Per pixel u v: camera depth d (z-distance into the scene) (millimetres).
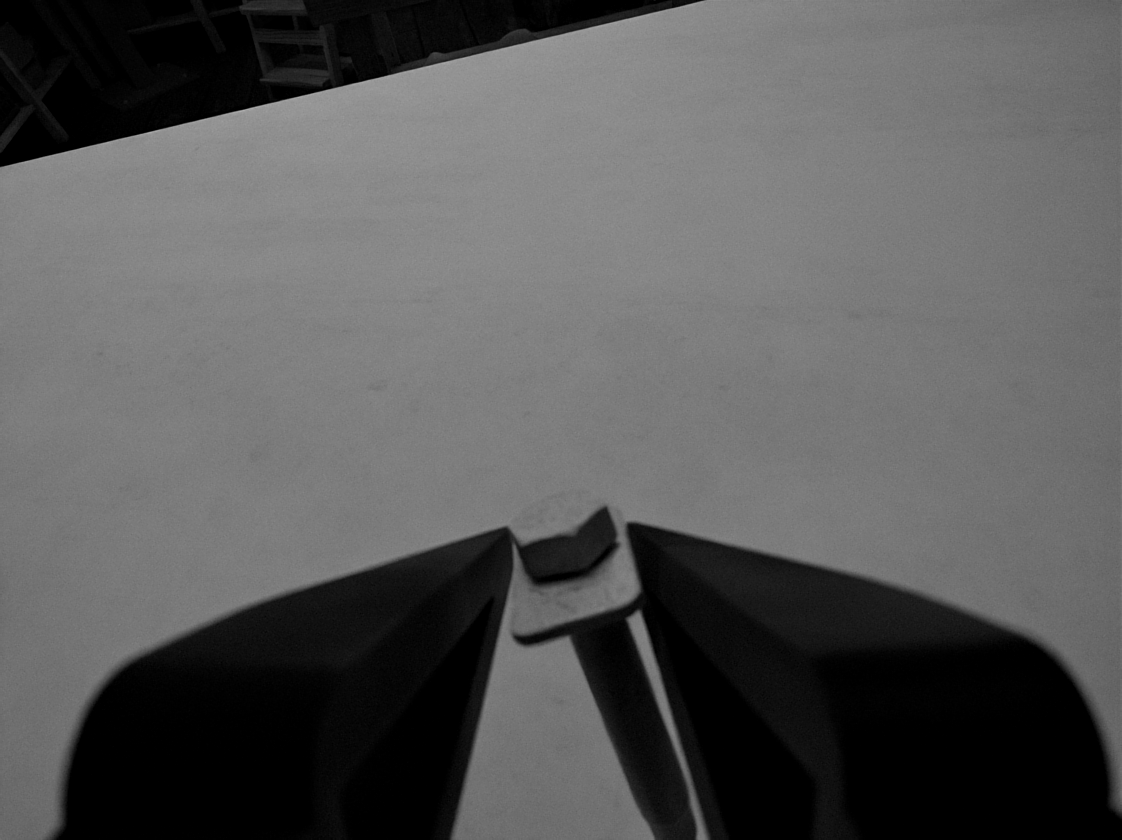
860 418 255
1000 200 332
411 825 73
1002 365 262
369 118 504
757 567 77
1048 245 305
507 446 270
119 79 3080
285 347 333
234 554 253
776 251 329
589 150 423
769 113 423
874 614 56
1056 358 261
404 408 293
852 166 370
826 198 353
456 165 435
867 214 339
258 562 249
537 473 259
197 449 294
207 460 288
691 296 316
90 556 262
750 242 337
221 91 2790
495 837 179
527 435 272
